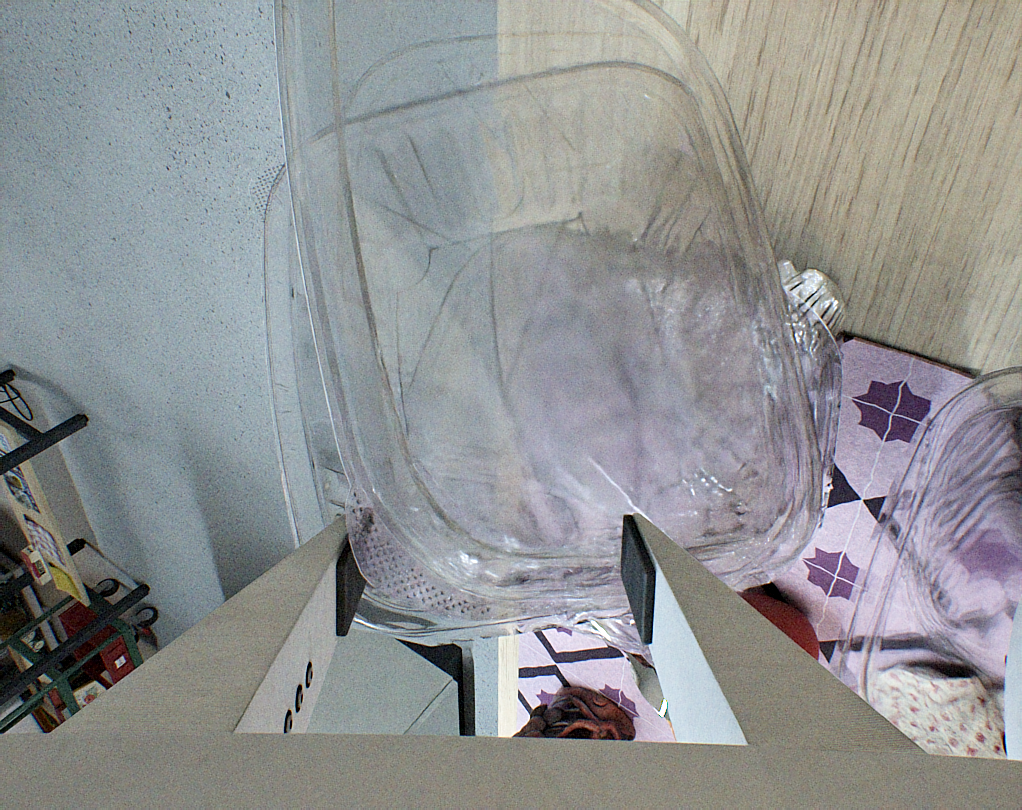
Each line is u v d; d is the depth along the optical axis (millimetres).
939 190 380
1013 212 369
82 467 3844
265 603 143
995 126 357
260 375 2578
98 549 4293
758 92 404
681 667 144
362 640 2708
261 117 1994
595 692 725
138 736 72
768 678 123
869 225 404
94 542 4274
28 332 3423
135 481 3573
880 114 379
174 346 2796
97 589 4308
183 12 1971
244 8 1853
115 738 71
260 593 147
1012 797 68
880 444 454
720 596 152
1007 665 160
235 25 1894
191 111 2133
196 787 66
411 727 2499
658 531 186
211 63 2002
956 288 397
